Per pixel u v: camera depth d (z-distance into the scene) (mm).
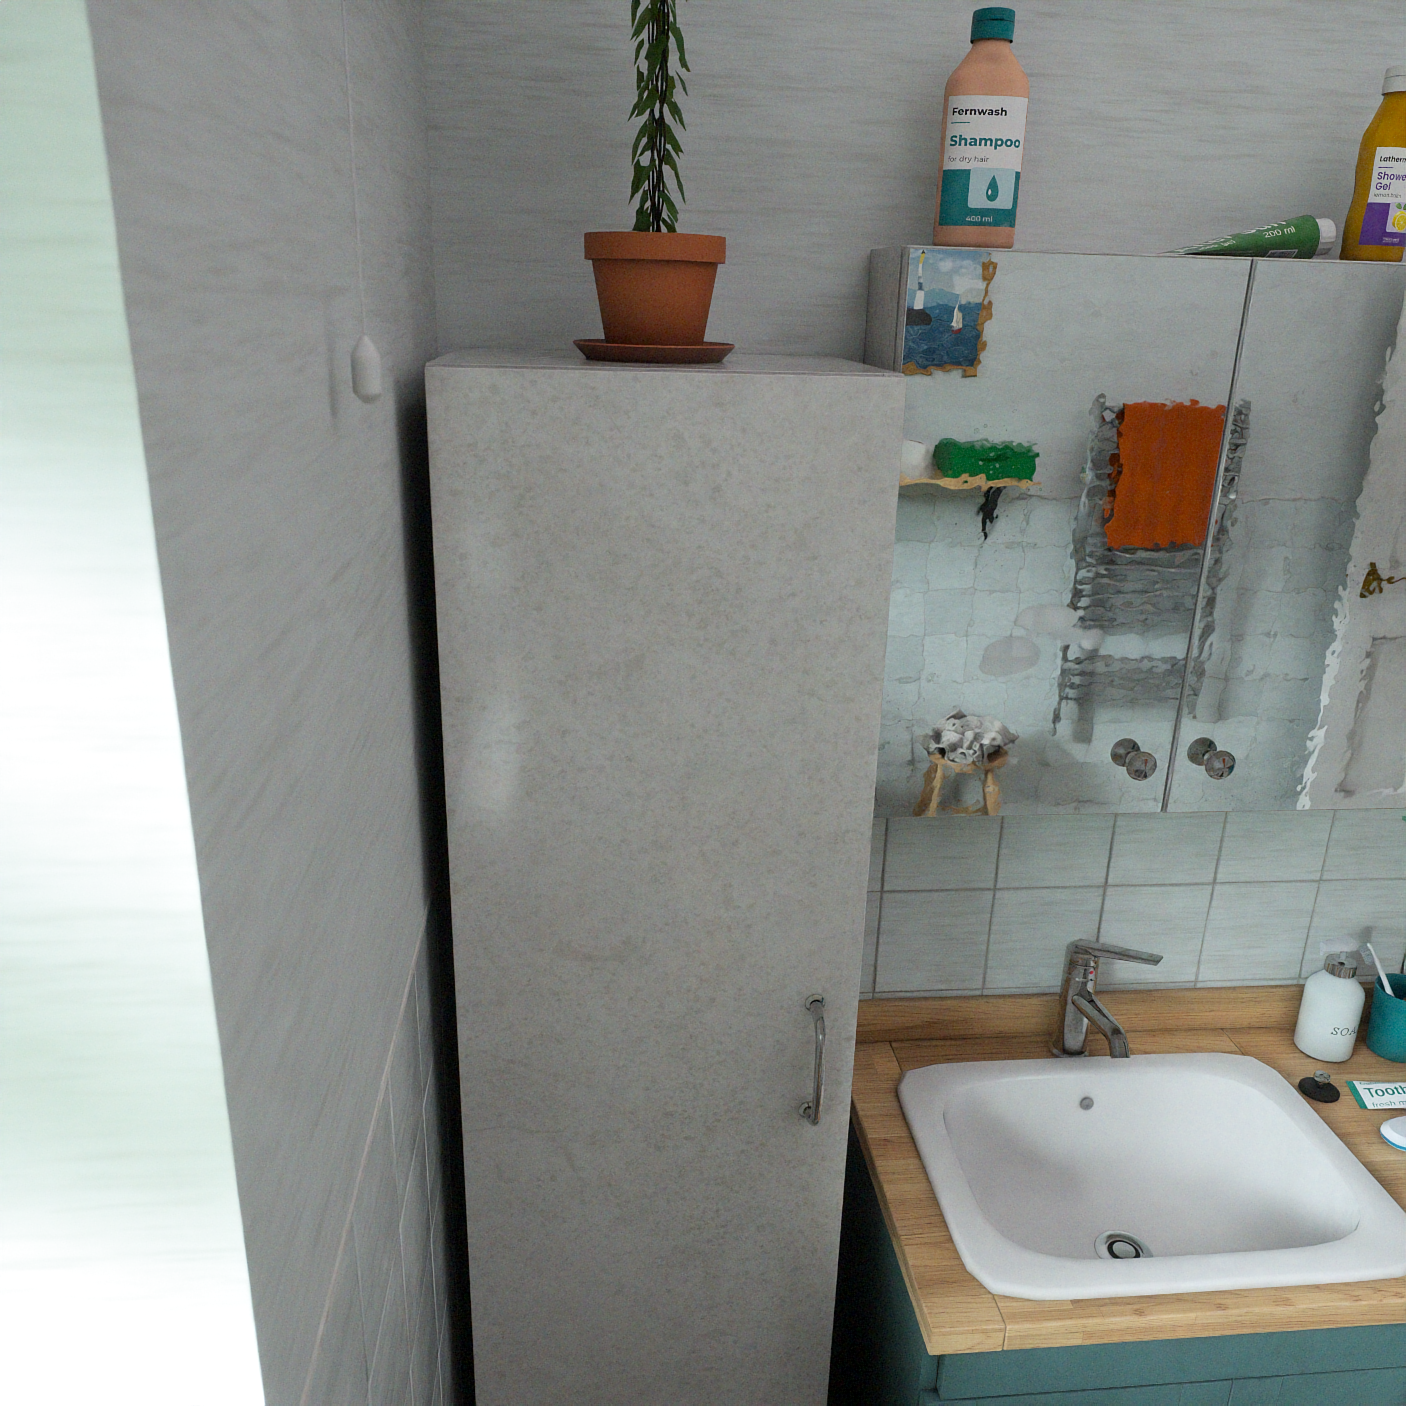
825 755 1099
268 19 585
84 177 385
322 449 699
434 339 1233
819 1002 1179
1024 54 1226
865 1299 1462
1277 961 1634
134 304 407
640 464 994
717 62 1199
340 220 757
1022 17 1215
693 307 1074
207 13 490
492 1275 1256
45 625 430
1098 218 1287
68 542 421
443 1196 1253
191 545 464
